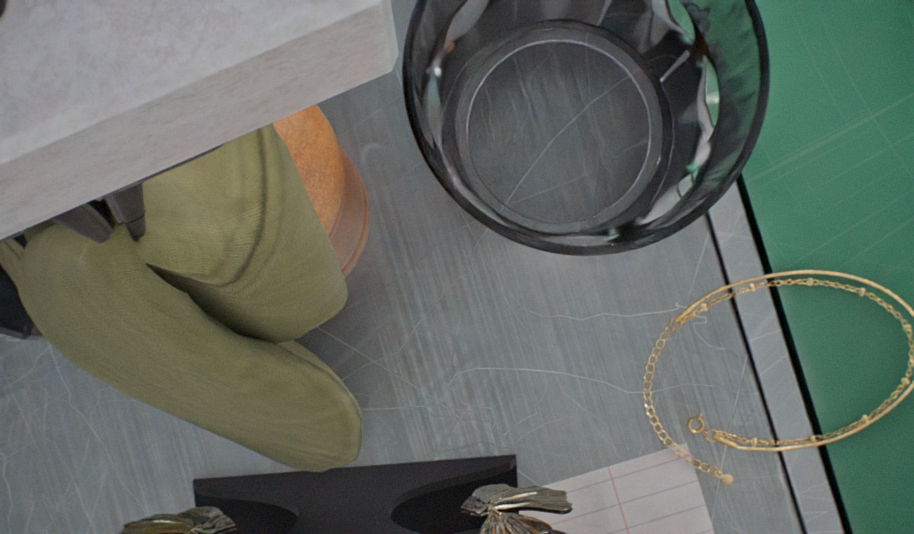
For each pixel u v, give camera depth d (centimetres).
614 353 59.6
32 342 59.7
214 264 40.2
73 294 41.0
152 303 39.9
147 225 39.8
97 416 59.6
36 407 59.6
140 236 39.2
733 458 59.5
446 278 59.7
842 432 59.1
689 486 59.5
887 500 59.3
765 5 59.8
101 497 59.5
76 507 59.5
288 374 44.0
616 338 59.6
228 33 21.5
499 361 59.6
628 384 59.6
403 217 59.8
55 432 59.6
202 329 41.4
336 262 43.6
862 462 59.3
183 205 41.0
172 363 42.7
